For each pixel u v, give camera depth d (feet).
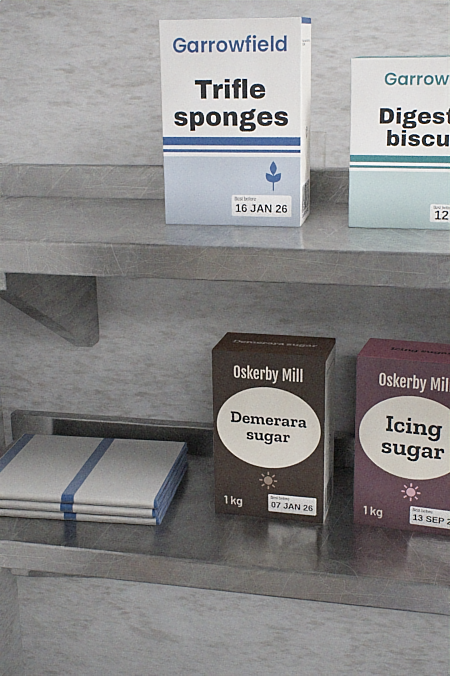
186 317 4.406
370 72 3.364
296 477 3.825
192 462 4.430
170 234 3.461
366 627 4.634
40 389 4.672
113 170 4.224
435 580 3.444
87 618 4.973
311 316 4.275
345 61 3.951
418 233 3.404
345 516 3.911
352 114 3.416
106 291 4.458
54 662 5.095
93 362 4.570
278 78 3.422
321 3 3.911
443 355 3.648
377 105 3.389
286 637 4.745
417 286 3.144
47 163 4.352
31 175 4.314
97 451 4.284
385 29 3.884
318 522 3.857
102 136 4.262
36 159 4.358
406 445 3.693
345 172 4.007
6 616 4.908
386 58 3.338
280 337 3.899
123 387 4.571
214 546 3.699
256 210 3.565
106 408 4.621
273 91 3.437
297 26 3.361
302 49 3.399
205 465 4.397
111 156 4.278
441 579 3.450
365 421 3.721
